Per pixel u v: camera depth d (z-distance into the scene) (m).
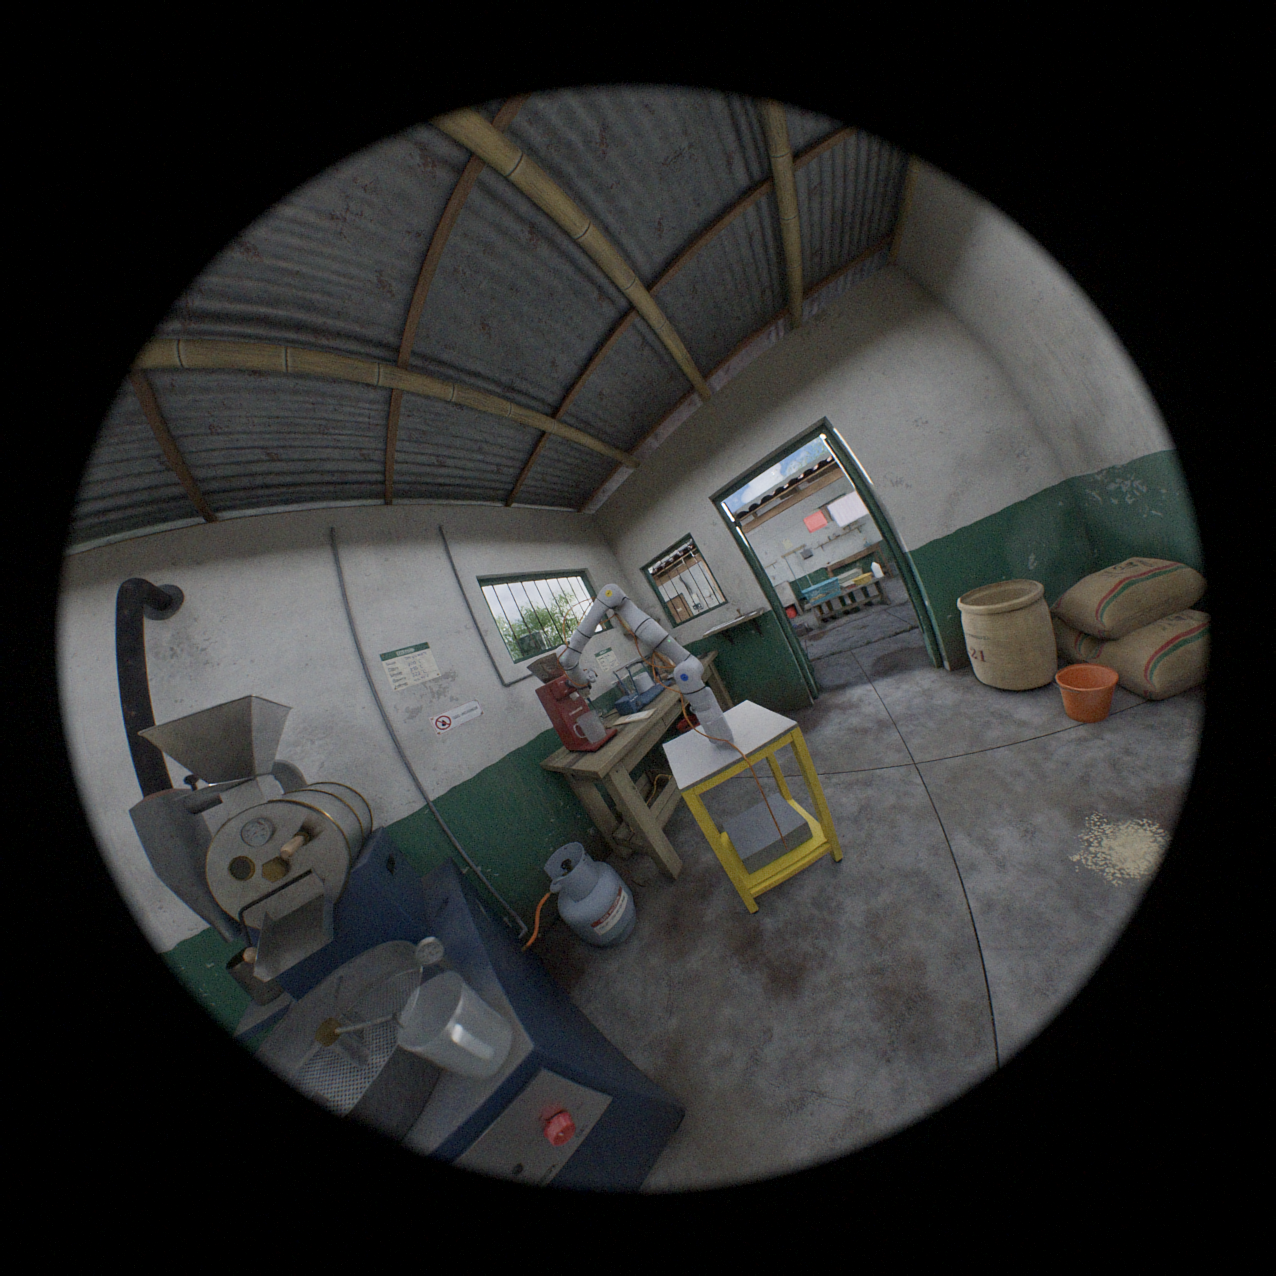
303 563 0.699
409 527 1.114
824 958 0.389
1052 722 0.441
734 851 0.820
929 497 0.967
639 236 0.442
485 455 1.257
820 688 1.925
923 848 0.503
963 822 0.474
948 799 0.577
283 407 0.399
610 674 1.827
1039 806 0.313
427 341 0.549
